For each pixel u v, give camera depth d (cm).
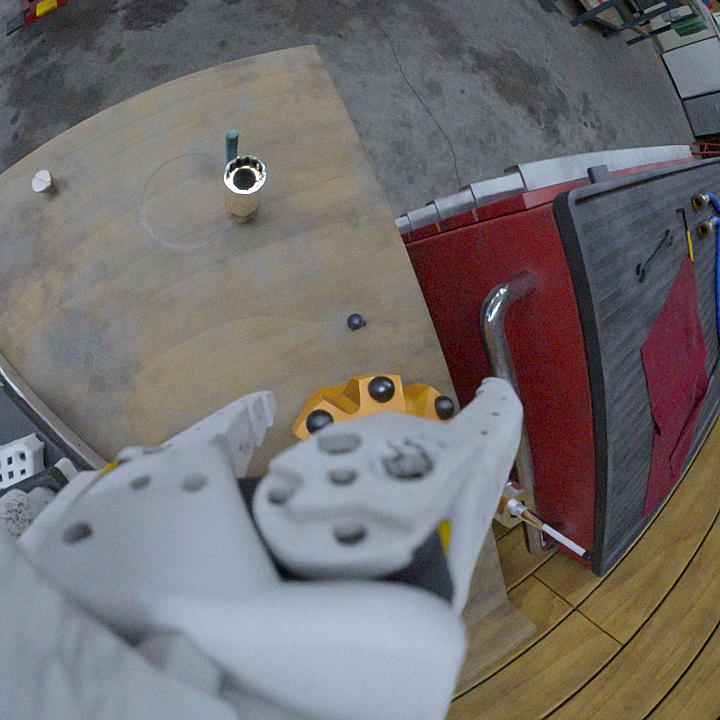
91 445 19.7
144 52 76.6
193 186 19.7
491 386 9.3
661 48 175.0
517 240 27.2
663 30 118.5
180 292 20.6
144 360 20.4
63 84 68.3
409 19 104.2
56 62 64.0
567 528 36.1
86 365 19.1
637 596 28.7
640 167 33.3
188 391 21.7
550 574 39.7
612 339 25.4
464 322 41.0
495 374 28.3
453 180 121.5
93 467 18.5
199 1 77.2
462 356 45.0
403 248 25.1
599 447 27.0
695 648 17.1
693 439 39.7
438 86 113.5
